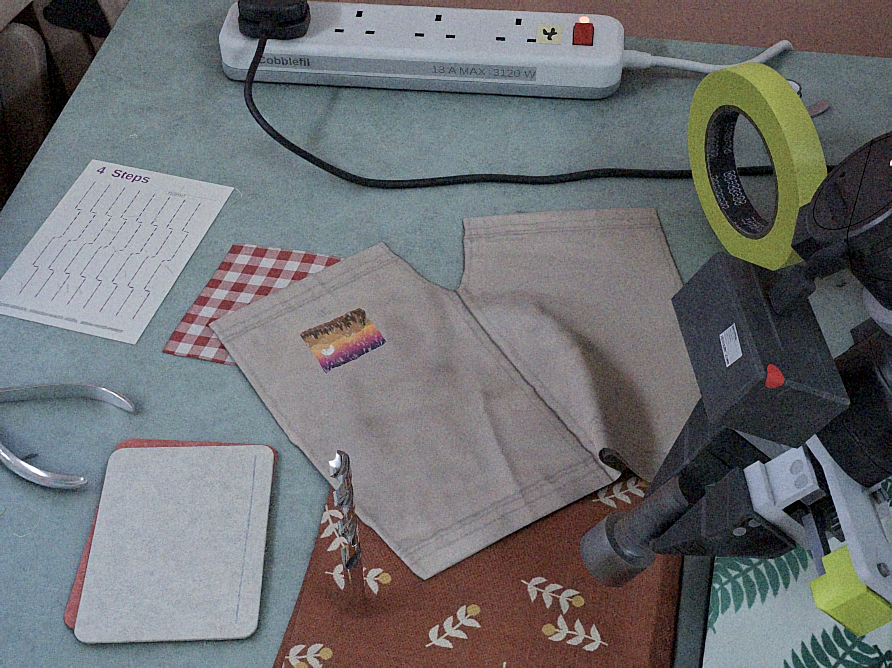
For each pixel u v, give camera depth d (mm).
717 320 513
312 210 870
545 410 745
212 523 696
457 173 893
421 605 662
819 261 497
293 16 932
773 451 596
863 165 513
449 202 873
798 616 618
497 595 666
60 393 760
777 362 493
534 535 690
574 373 728
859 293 810
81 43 1148
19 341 794
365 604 655
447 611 660
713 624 620
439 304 803
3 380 773
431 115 937
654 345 777
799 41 1081
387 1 1123
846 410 542
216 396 762
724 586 633
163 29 1014
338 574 676
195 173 898
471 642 648
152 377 773
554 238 845
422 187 884
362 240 850
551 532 691
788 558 640
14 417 754
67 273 832
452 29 949
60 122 938
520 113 937
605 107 940
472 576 674
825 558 531
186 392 764
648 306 802
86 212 871
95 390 754
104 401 760
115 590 669
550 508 699
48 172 901
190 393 764
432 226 858
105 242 851
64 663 647
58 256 843
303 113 941
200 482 714
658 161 898
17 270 834
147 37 1007
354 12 965
